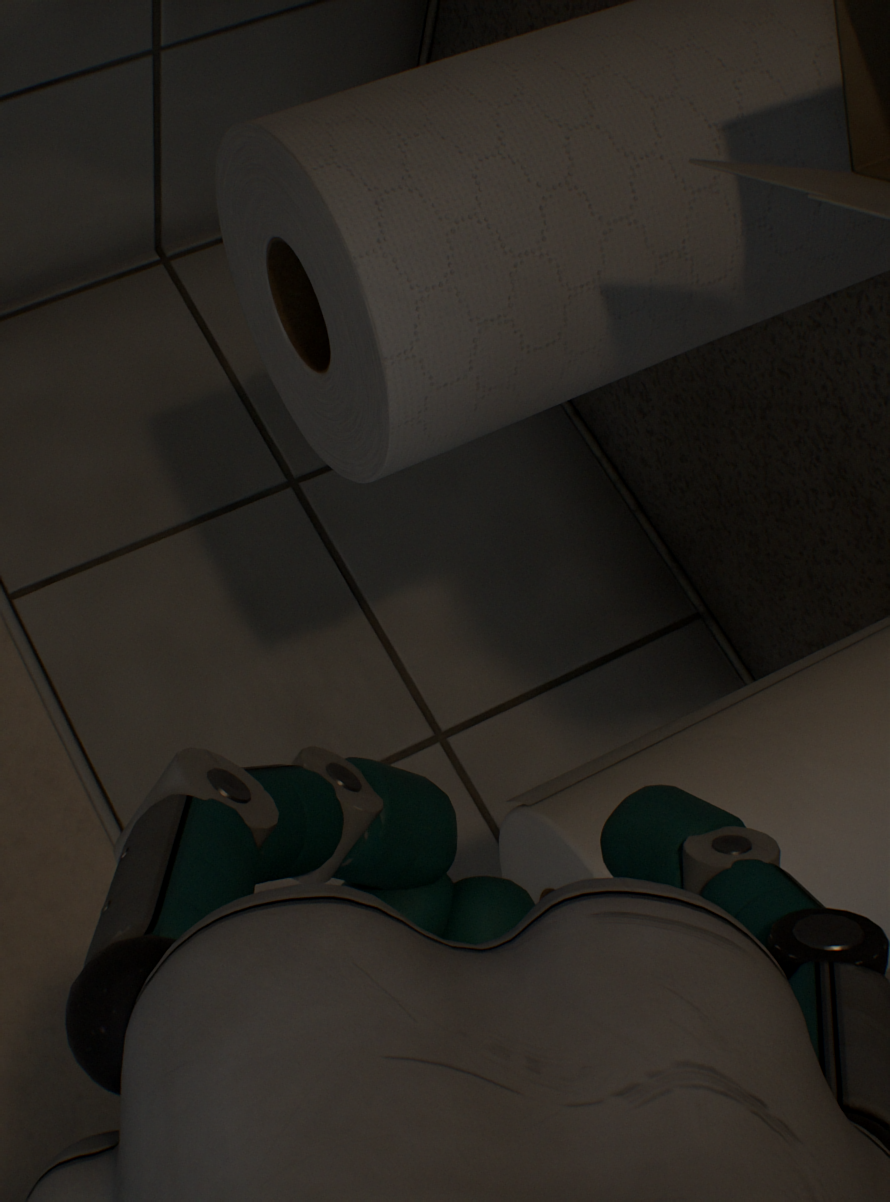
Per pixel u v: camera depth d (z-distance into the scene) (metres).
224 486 0.854
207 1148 0.163
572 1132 0.165
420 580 0.844
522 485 0.877
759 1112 0.167
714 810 0.293
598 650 0.839
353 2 0.829
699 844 0.285
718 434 0.780
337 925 0.178
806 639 0.781
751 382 0.739
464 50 0.852
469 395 0.487
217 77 0.826
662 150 0.488
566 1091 0.168
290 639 0.821
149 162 0.853
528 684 0.826
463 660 0.827
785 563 0.772
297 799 0.259
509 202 0.471
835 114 0.509
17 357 0.873
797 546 0.757
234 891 0.221
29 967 0.740
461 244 0.466
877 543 0.700
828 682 0.506
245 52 0.820
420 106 0.479
